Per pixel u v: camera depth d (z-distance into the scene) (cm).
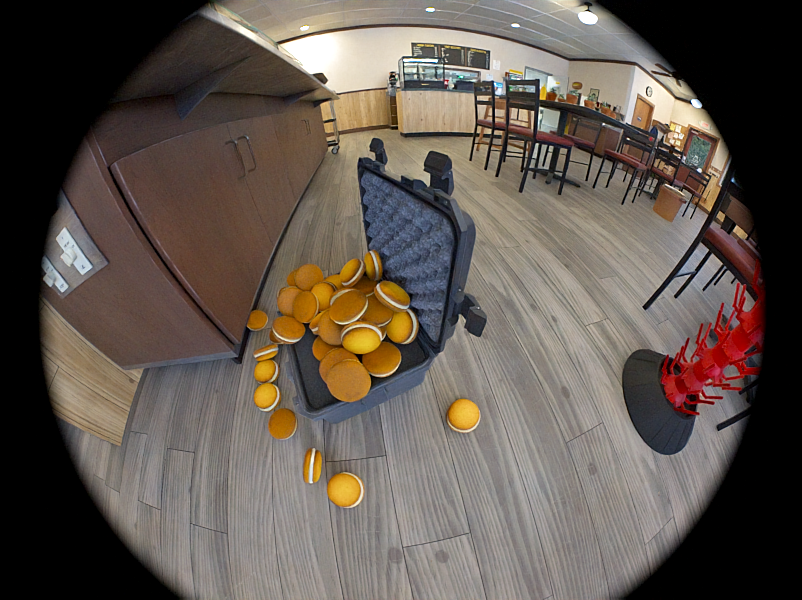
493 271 87.1
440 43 328.0
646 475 31.3
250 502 37.5
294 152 115.1
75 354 28.3
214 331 46.3
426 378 60.0
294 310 55.9
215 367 63.5
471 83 286.4
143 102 15.8
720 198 24.3
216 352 51.7
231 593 19.3
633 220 130.4
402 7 203.9
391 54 344.5
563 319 69.4
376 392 45.6
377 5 191.1
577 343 62.6
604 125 317.2
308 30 248.7
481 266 89.4
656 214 152.0
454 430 49.2
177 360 51.2
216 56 17.8
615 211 138.5
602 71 257.5
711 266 91.7
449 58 359.7
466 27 285.1
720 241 29.4
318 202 146.9
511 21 212.7
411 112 310.0
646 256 95.3
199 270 40.5
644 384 44.0
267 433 50.2
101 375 38.6
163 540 22.8
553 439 45.2
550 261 90.7
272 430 47.6
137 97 13.6
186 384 58.5
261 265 72.9
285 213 100.0
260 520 34.8
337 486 39.4
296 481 42.5
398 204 42.2
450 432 50.0
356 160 230.5
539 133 113.3
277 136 87.4
